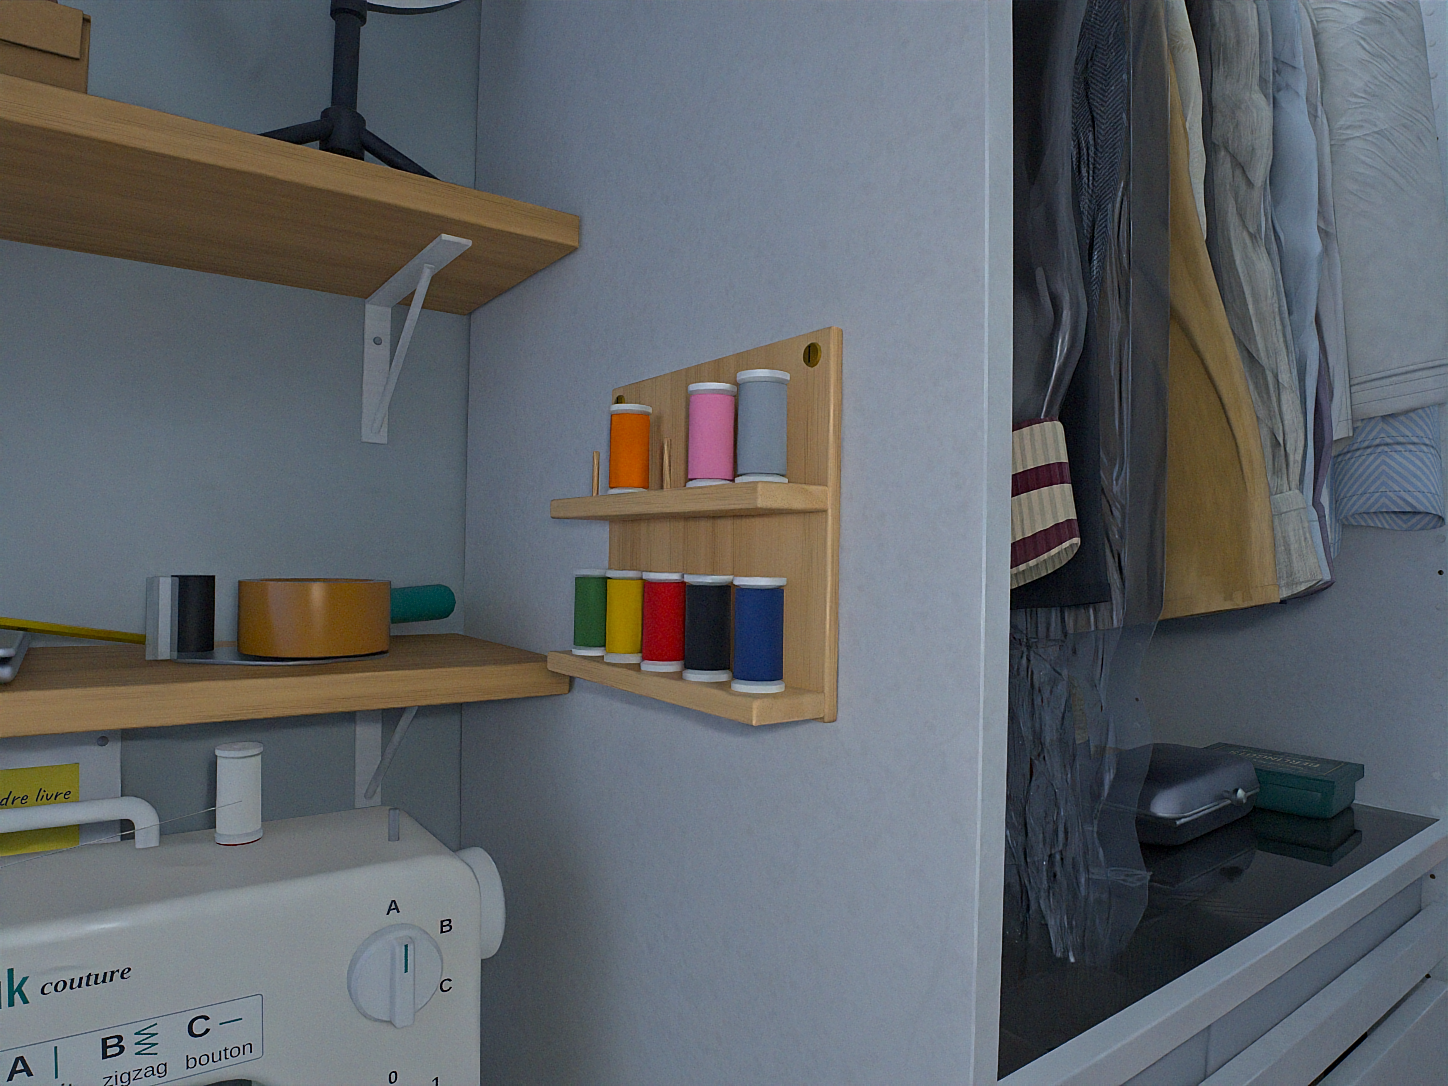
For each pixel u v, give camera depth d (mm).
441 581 807
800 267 439
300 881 435
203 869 442
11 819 436
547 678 615
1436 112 803
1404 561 824
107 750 646
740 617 404
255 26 710
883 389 392
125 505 660
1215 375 494
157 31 668
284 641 563
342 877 445
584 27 642
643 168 567
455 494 814
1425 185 711
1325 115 690
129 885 417
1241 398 485
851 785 403
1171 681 1007
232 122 701
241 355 708
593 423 614
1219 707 963
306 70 734
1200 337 502
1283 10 636
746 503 388
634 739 560
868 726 395
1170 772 746
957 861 353
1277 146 639
